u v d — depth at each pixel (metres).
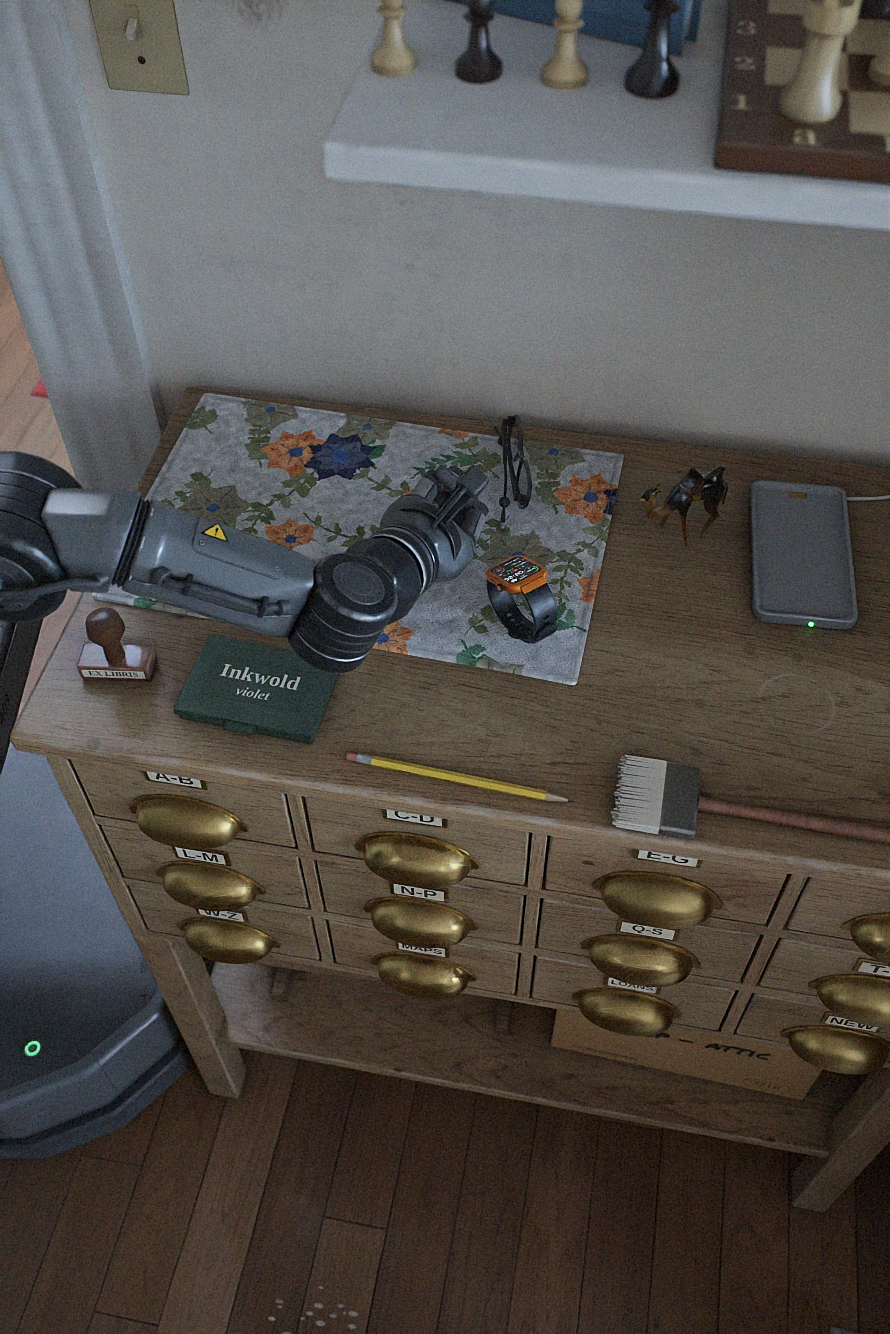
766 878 0.903
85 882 1.534
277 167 1.013
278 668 0.941
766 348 1.060
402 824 0.944
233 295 1.125
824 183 0.549
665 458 1.114
